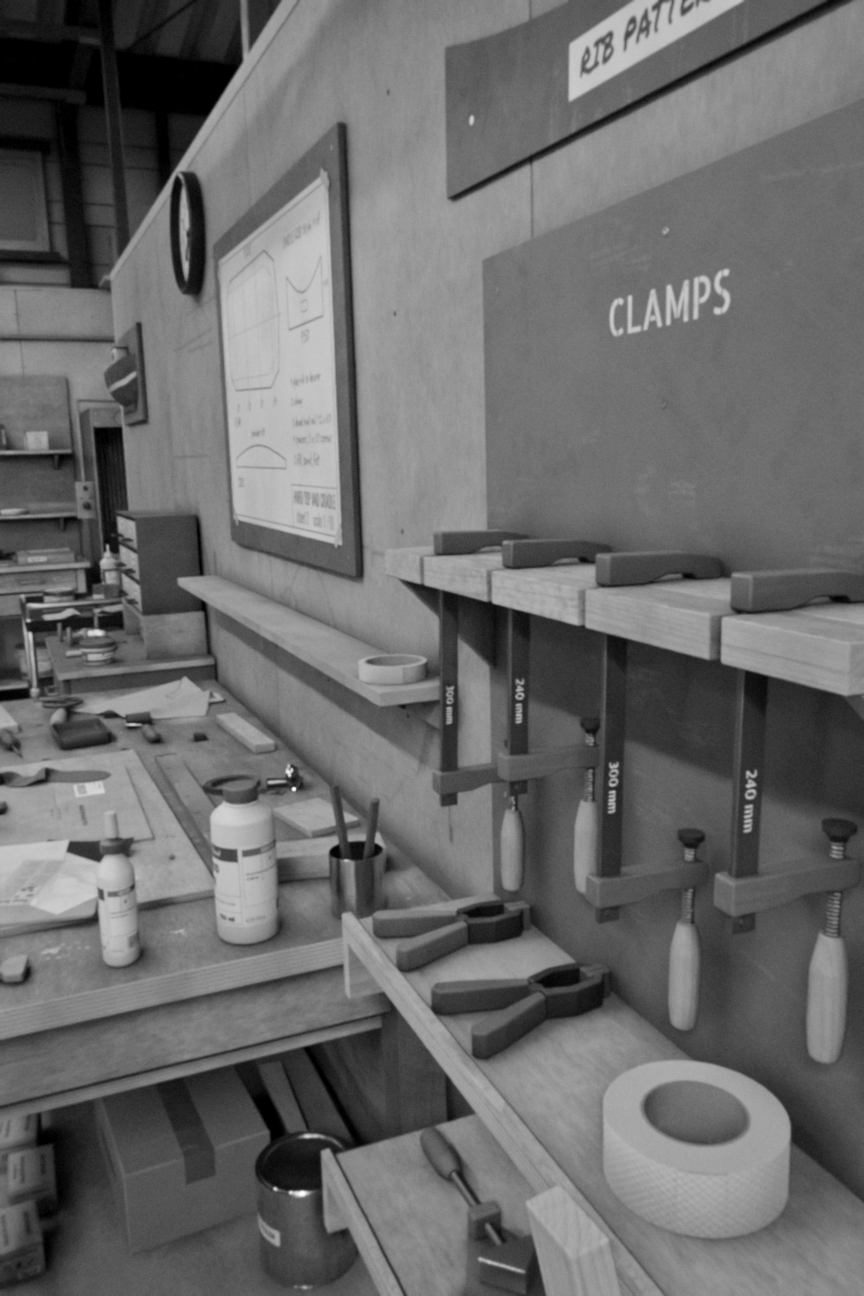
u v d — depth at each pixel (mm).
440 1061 969
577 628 1054
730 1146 743
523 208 1117
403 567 1130
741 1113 790
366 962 1157
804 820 775
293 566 2121
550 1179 776
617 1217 747
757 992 845
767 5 752
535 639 1140
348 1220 1178
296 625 1933
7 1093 1259
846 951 721
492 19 1141
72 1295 1582
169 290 3128
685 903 875
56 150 5969
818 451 727
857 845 728
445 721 1119
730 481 816
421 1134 1268
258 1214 1617
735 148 806
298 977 1384
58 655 3099
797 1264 700
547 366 1060
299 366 1893
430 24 1287
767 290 758
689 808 907
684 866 859
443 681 1111
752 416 786
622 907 1025
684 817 915
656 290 881
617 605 745
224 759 2139
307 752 2158
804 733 766
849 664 547
